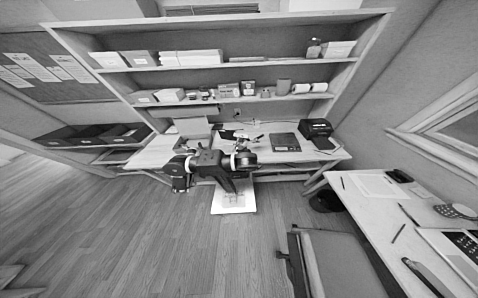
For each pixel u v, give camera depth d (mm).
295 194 1410
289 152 894
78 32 633
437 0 664
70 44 600
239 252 1010
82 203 1416
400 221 623
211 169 463
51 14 648
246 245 1046
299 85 890
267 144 984
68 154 1256
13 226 1239
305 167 1136
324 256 690
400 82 866
